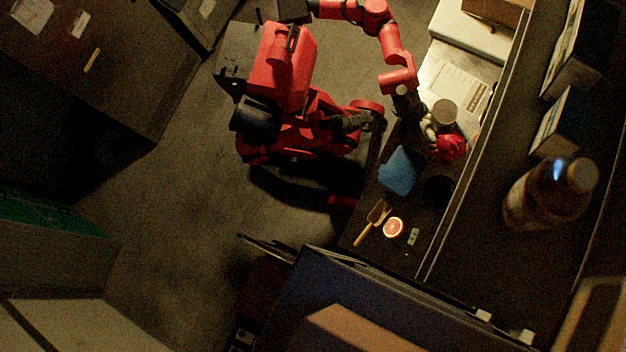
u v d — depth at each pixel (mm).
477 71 1701
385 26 1395
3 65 2059
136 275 2671
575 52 585
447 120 1679
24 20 1468
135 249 2709
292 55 1378
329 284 643
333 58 2744
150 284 2643
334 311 545
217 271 2588
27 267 1934
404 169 1584
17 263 1854
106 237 2583
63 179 2925
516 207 643
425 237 1585
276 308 649
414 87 1347
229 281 2563
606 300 557
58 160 2824
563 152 653
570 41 620
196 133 2797
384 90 1353
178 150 2795
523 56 800
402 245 1594
